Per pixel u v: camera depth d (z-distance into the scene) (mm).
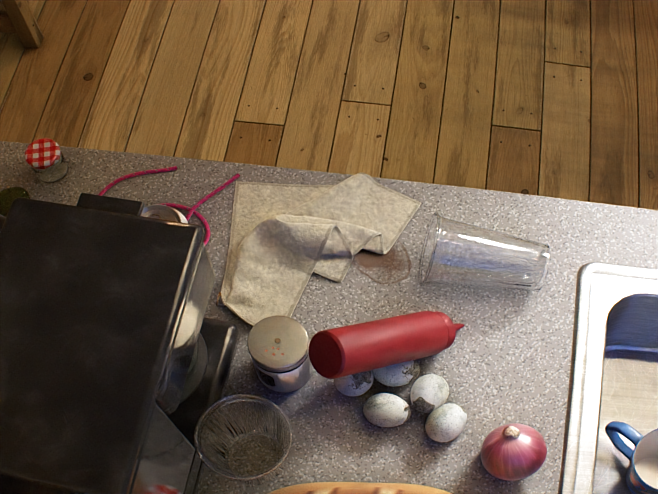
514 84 2353
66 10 2512
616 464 1204
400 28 2440
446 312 1129
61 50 2449
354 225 1164
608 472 1199
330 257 1159
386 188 1202
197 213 1192
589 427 1057
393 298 1139
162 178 1222
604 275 1140
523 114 2312
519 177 2234
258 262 1149
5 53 2454
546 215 1181
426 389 1045
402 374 1059
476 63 2384
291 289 1146
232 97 2359
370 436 1066
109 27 2477
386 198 1196
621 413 1234
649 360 1266
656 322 1196
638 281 1135
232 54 2419
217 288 1152
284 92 2360
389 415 1038
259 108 2341
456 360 1102
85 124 2345
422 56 2397
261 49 2423
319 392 1091
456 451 1054
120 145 2307
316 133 2304
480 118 2309
